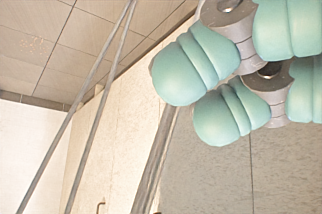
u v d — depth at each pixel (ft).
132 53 4.397
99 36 3.958
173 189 2.501
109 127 4.367
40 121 6.805
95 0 3.200
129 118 3.735
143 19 3.506
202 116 0.215
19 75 5.533
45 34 3.974
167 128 0.342
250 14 0.165
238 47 0.182
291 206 1.493
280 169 1.602
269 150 1.695
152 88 3.302
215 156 2.105
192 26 0.194
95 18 3.544
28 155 6.468
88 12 3.437
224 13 0.178
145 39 3.970
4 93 6.441
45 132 6.817
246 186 1.793
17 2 3.287
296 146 1.543
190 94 0.186
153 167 0.321
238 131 0.213
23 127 6.542
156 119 3.055
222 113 0.208
